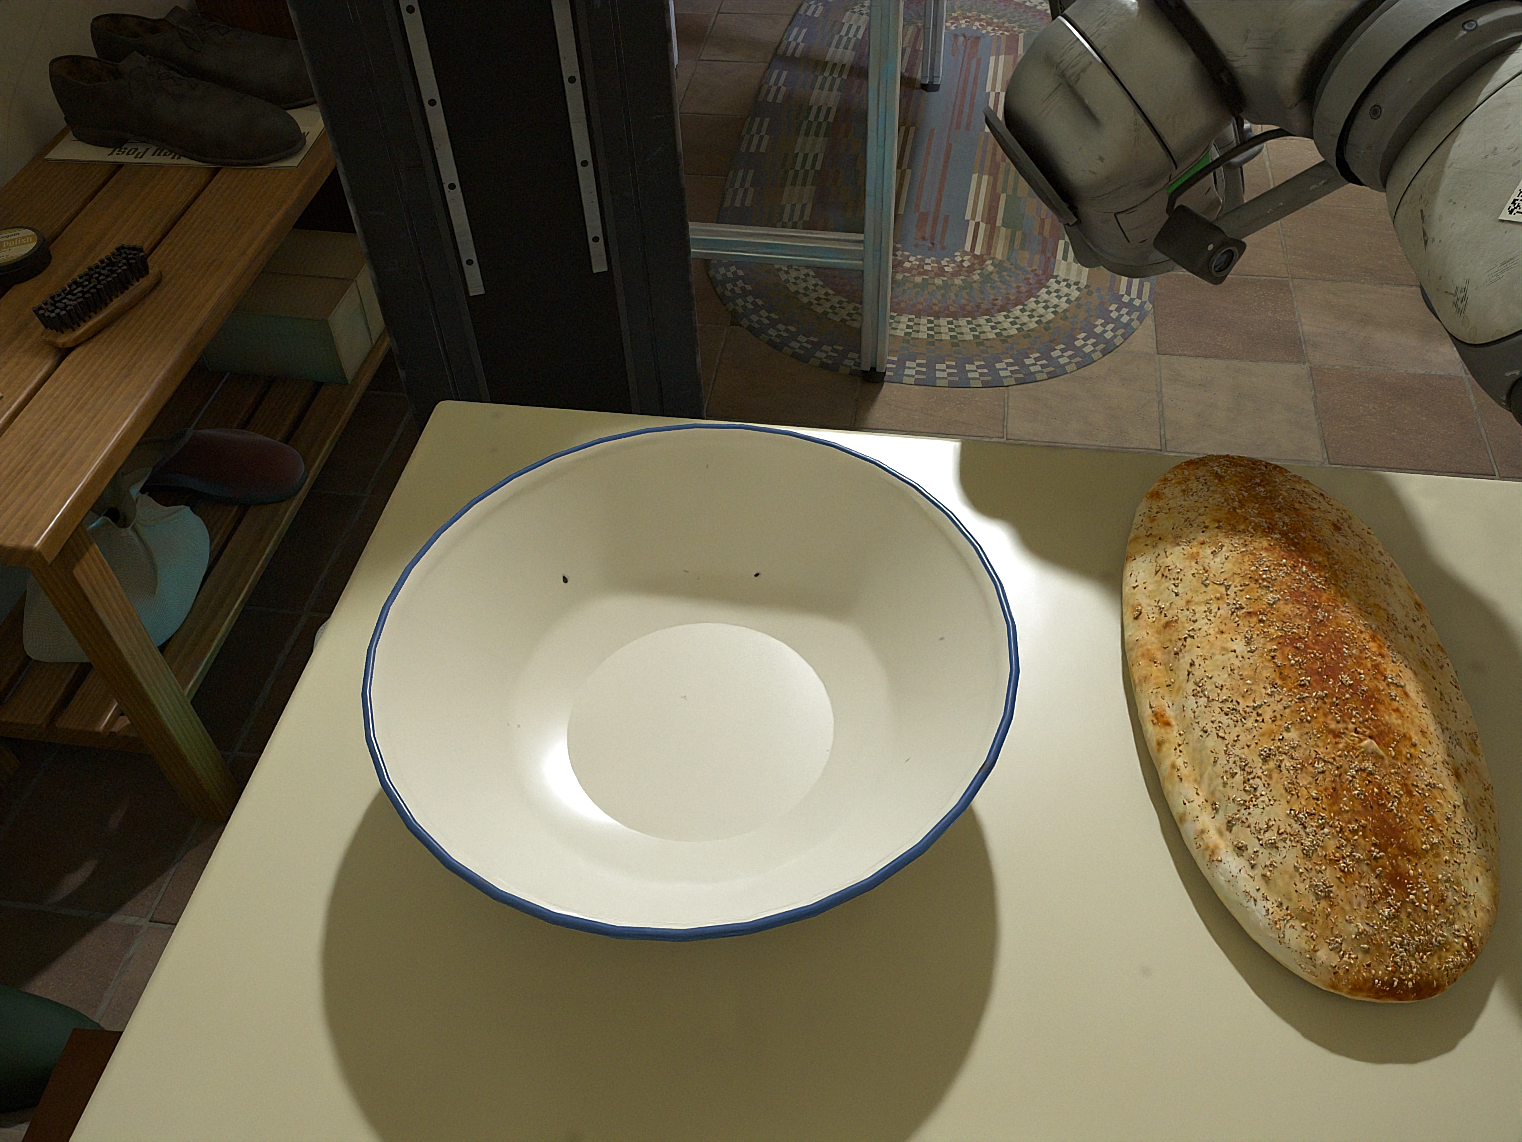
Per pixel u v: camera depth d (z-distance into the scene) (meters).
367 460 1.746
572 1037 0.320
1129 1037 0.315
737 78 2.433
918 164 2.189
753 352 1.869
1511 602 0.402
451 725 0.354
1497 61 0.355
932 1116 0.304
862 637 0.387
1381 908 0.315
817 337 1.880
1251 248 1.993
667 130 0.890
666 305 0.992
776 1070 0.313
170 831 1.363
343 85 0.812
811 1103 0.307
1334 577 0.374
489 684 0.373
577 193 0.906
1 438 1.108
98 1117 0.312
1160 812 0.357
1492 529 0.423
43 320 1.182
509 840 0.329
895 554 0.384
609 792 0.361
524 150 0.873
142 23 1.488
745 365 1.850
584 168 0.890
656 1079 0.313
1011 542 0.428
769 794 0.359
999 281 1.952
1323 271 1.946
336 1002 0.329
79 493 1.061
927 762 0.338
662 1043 0.319
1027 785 0.364
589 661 0.392
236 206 1.346
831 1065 0.313
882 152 1.562
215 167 1.407
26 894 1.319
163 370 1.163
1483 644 0.391
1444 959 0.311
